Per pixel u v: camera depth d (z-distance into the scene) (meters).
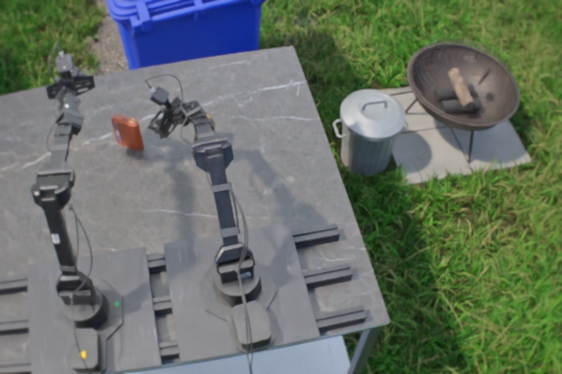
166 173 1.953
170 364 1.564
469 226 2.771
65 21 3.755
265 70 2.257
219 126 2.080
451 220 2.887
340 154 3.129
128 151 2.008
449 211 2.835
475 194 2.777
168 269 1.686
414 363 2.414
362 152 2.897
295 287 1.660
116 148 2.015
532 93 3.333
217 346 1.548
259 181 1.939
